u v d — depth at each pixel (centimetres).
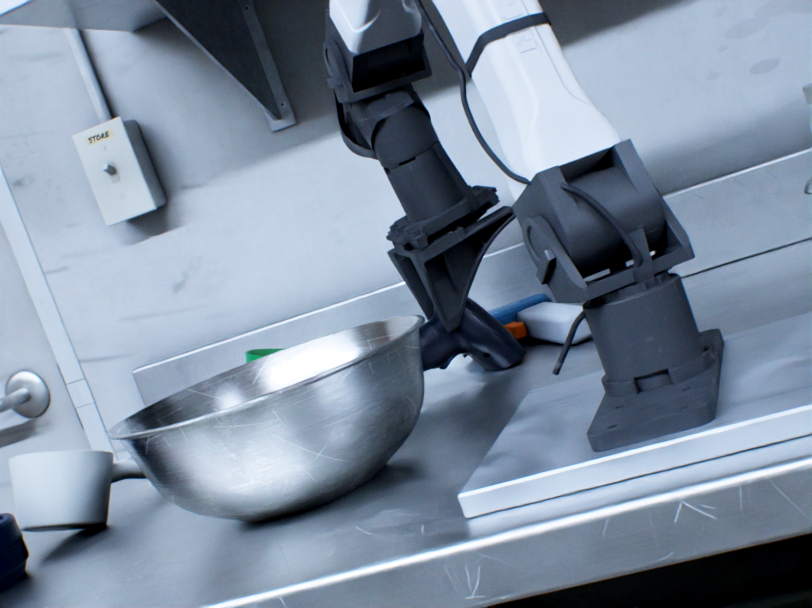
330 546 71.9
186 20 119.1
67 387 150.7
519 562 63.0
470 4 74.6
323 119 134.6
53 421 154.1
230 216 140.1
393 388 80.2
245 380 97.7
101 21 127.5
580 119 73.3
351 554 68.7
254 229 139.6
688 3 121.7
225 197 139.8
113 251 145.2
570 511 62.5
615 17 123.9
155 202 138.8
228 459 76.8
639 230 72.4
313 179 136.4
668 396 68.3
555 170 71.8
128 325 146.7
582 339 107.8
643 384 71.4
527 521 63.4
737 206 121.8
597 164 75.9
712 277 118.6
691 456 62.9
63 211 145.9
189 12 120.4
